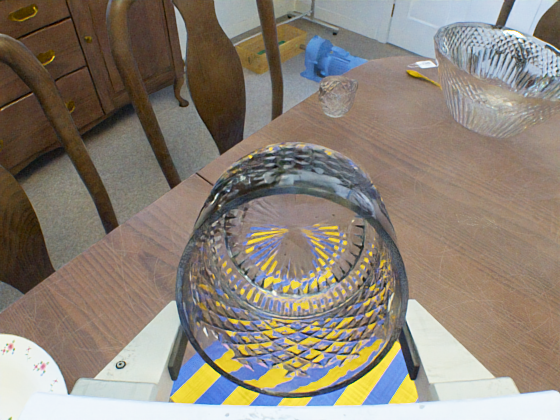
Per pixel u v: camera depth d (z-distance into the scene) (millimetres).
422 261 548
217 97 878
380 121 769
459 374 113
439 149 716
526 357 450
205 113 867
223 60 853
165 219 591
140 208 1593
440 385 107
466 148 721
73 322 474
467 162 694
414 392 423
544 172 682
